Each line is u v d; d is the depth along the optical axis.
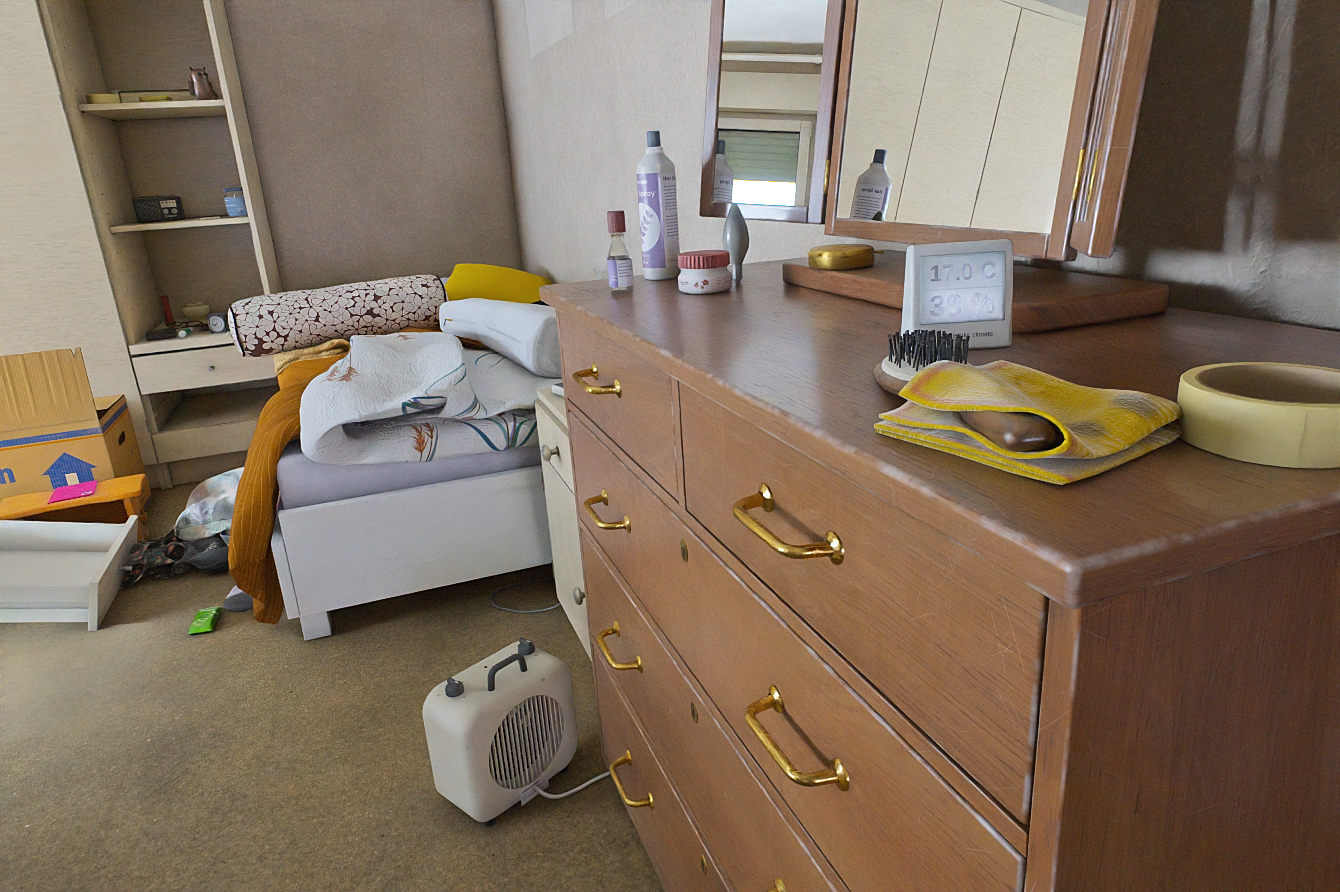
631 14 2.041
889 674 0.505
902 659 0.489
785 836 0.706
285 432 1.819
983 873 0.448
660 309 0.944
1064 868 0.397
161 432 3.030
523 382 1.931
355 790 1.498
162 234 3.335
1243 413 0.411
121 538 2.327
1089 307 0.721
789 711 0.655
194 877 1.331
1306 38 0.665
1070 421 0.456
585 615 1.706
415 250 3.706
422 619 2.060
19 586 2.035
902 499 0.430
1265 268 0.724
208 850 1.383
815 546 0.537
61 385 2.524
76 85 2.768
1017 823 0.417
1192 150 0.768
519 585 2.198
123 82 3.160
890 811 0.532
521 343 1.973
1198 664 0.390
